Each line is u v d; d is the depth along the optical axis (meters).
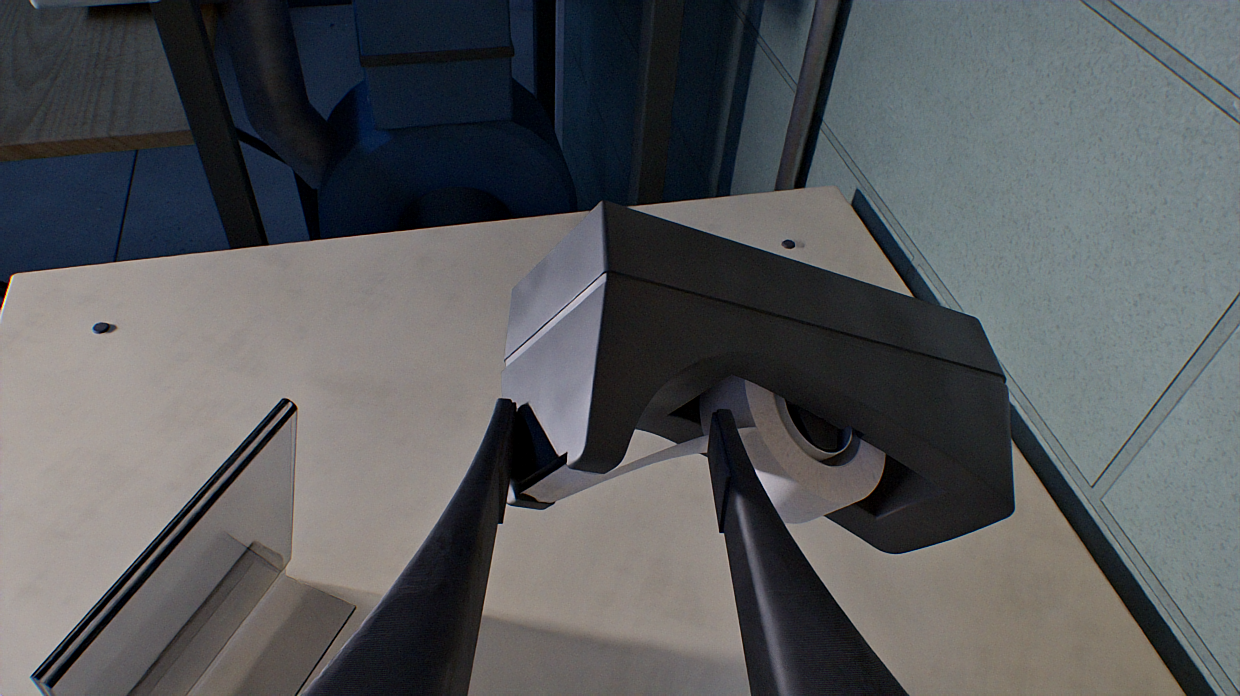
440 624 0.139
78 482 0.440
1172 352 0.405
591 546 0.436
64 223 1.782
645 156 0.858
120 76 0.810
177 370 0.495
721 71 0.903
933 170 0.569
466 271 0.568
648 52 0.779
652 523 0.447
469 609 0.147
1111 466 0.453
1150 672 0.409
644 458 0.205
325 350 0.513
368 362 0.509
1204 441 0.395
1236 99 0.355
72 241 1.746
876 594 0.428
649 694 0.387
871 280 0.589
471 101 0.989
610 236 0.204
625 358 0.193
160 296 0.534
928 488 0.264
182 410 0.476
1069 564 0.447
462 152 1.050
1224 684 0.402
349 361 0.508
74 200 1.834
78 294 0.530
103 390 0.481
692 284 0.211
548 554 0.431
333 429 0.474
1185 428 0.404
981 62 0.507
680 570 0.430
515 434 0.211
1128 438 0.439
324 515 0.437
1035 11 0.458
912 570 0.439
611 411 0.187
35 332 0.507
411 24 0.908
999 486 0.254
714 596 0.422
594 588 0.420
